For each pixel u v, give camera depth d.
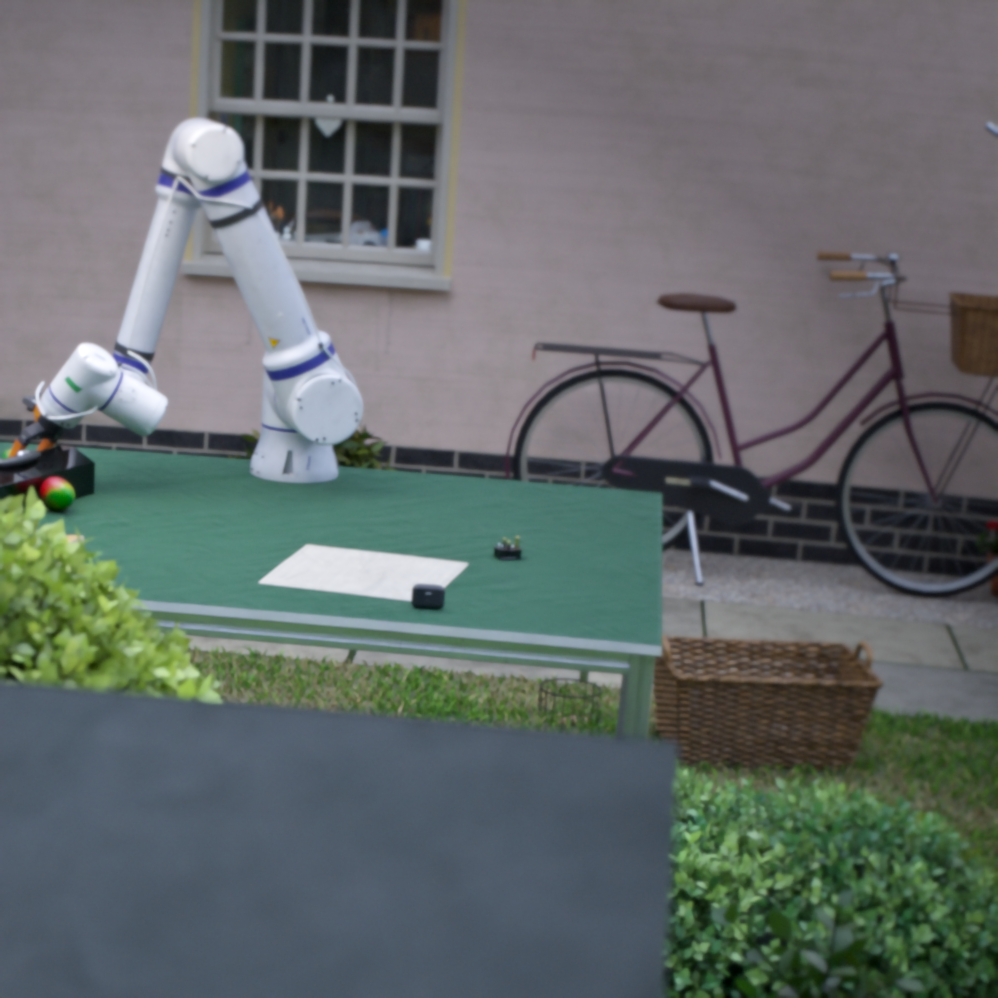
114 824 1.101
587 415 8.198
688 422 7.771
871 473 8.064
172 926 1.058
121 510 4.997
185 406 8.472
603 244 7.982
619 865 1.065
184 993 1.032
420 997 1.022
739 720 6.006
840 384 7.623
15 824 1.105
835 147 7.707
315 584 4.468
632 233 7.949
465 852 1.076
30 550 2.245
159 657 2.230
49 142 8.234
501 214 8.016
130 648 2.250
